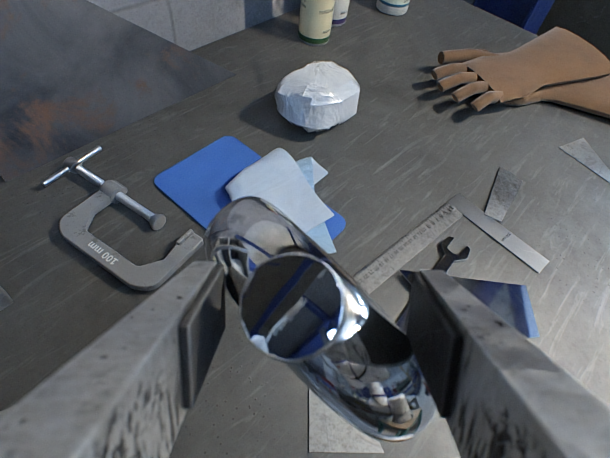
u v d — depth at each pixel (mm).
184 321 77
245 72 739
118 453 52
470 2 1632
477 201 606
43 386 53
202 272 97
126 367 58
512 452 57
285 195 554
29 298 446
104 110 591
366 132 674
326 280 79
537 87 735
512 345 69
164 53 624
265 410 403
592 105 752
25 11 488
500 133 711
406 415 103
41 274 464
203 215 533
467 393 73
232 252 107
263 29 834
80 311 443
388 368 97
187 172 574
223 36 811
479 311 82
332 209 562
